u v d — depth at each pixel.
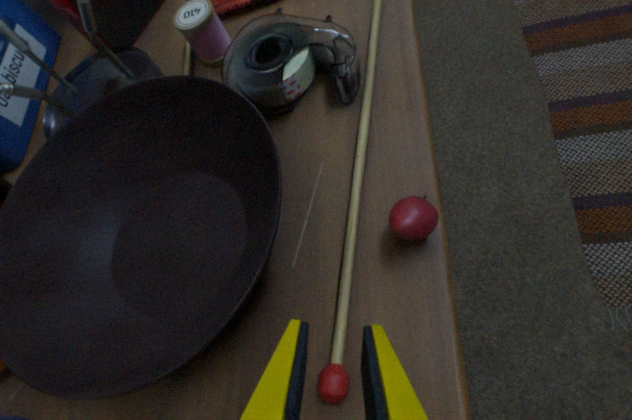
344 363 0.181
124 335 0.205
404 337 0.179
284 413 0.066
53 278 0.219
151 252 0.234
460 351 0.172
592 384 0.772
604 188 0.904
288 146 0.239
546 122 1.011
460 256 0.940
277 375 0.073
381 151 0.220
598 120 0.970
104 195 0.246
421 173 0.208
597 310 0.818
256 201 0.214
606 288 0.828
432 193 0.202
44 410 0.215
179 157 0.248
